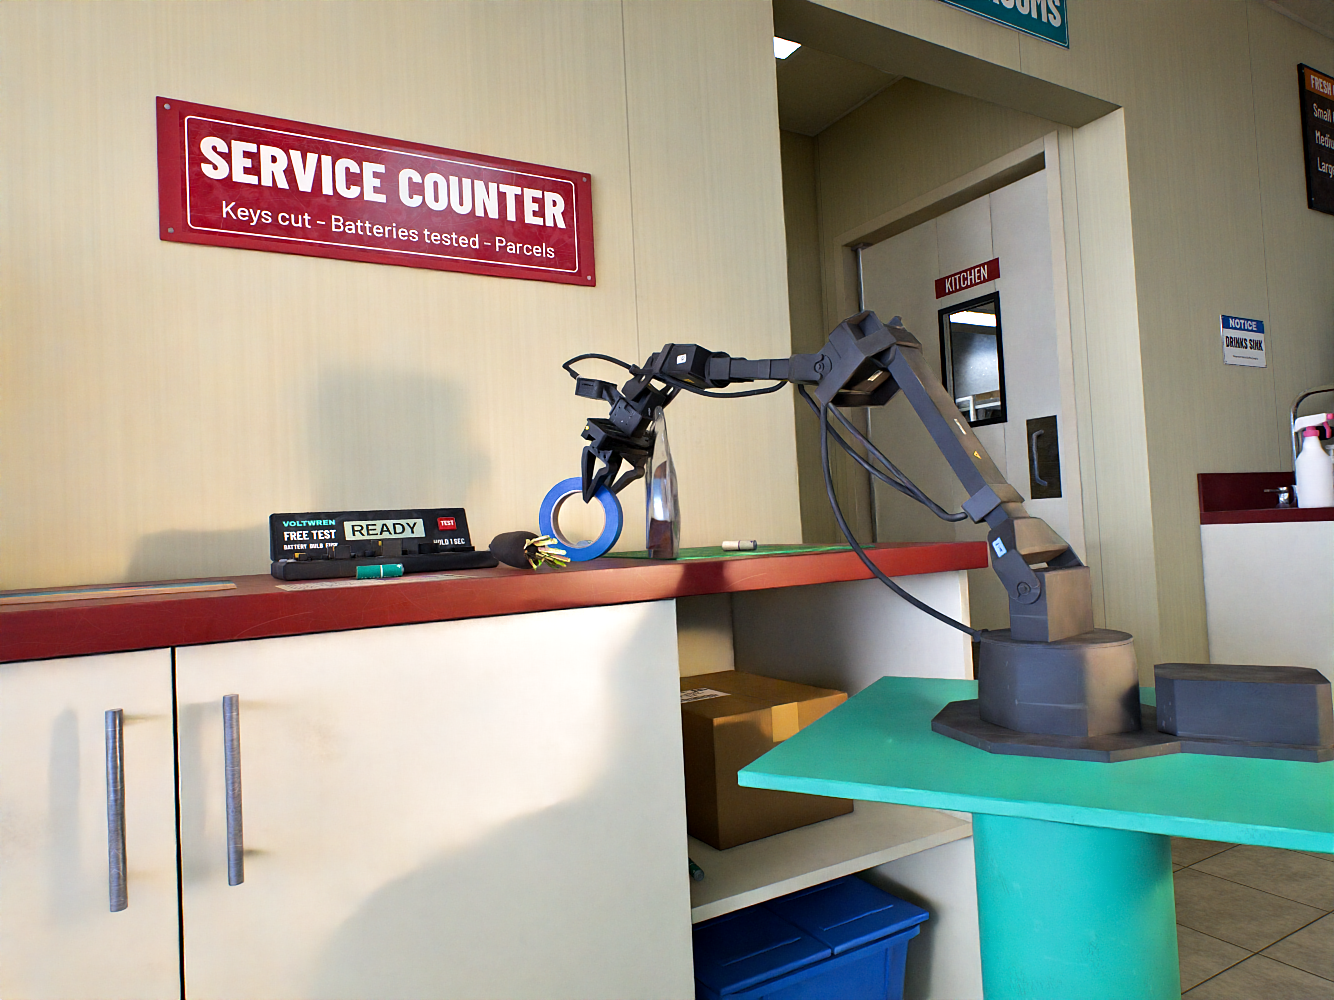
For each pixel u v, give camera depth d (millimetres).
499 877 853
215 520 1295
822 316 3806
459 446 1488
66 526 1203
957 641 1231
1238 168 2841
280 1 1383
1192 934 1852
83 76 1243
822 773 650
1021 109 2518
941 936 1271
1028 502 2973
